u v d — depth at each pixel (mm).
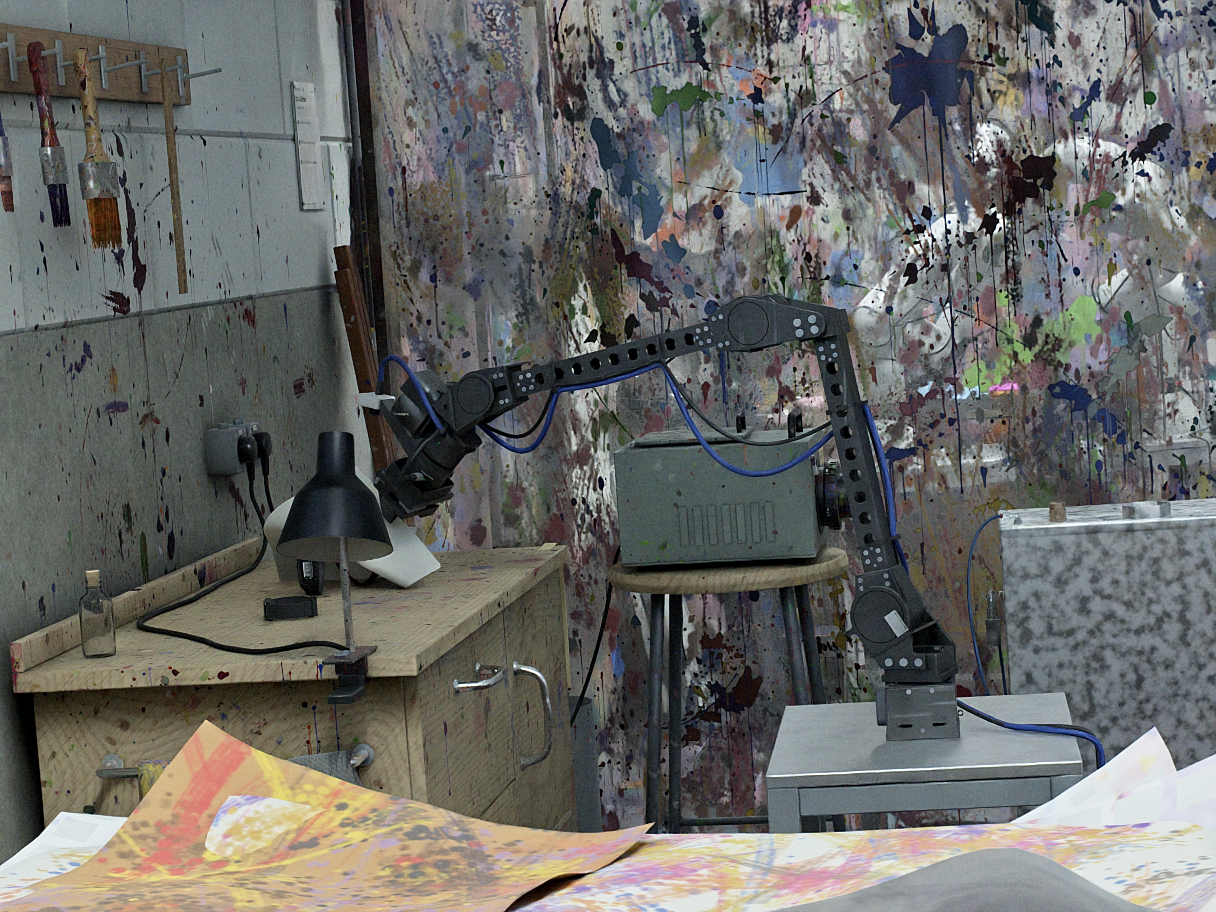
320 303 4844
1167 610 4431
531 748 3915
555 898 1864
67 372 3625
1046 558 4446
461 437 3774
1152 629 4437
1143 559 4428
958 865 1516
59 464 3579
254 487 4404
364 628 3475
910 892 1521
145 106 3990
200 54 4256
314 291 4811
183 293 3942
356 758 3262
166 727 3342
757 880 1931
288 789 2138
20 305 3479
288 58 4734
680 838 2084
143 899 1862
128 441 3840
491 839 2081
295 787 2142
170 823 2085
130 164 3914
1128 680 4449
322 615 3618
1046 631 4457
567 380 3703
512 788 3776
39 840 2179
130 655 3386
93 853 2131
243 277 4410
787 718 3724
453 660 3475
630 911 1838
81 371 3675
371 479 5120
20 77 3469
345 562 3225
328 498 3158
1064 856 1901
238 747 2169
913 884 1516
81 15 3752
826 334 3530
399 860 2025
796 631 4438
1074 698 4462
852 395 3552
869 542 3587
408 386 3787
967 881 1533
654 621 4470
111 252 3817
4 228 3441
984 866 1524
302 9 4838
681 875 1936
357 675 3231
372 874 2006
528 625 3942
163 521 3965
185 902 1855
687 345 3628
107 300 3791
